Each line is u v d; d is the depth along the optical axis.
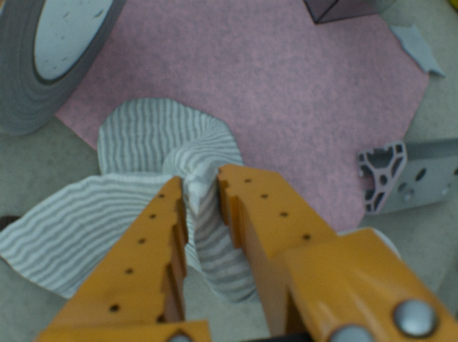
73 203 0.160
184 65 0.227
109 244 0.176
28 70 0.126
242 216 0.093
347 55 0.269
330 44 0.266
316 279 0.051
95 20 0.183
